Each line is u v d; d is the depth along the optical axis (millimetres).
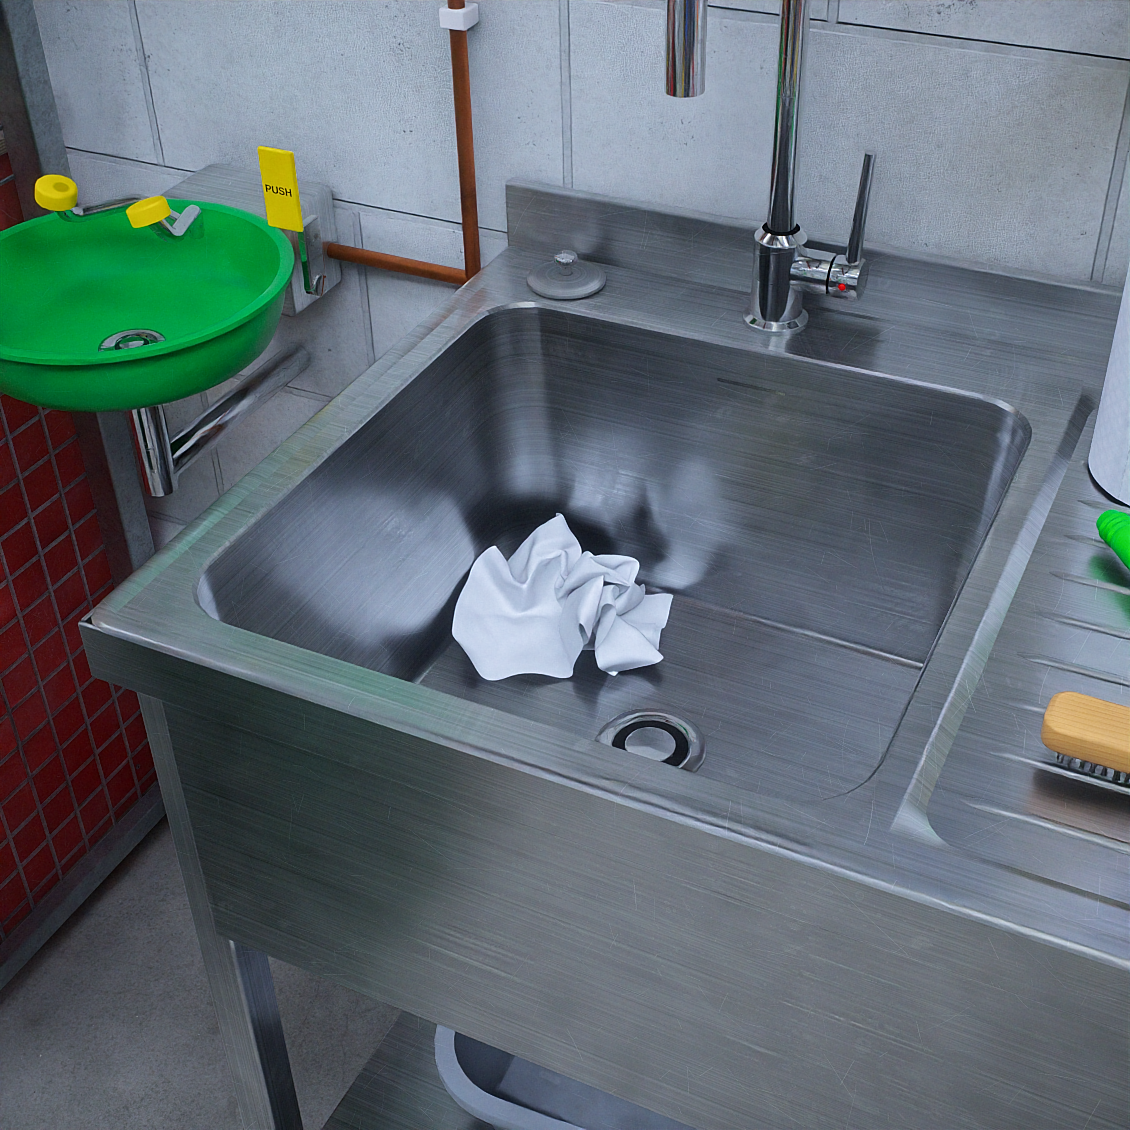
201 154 1534
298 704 941
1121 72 1116
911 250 1255
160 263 1472
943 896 799
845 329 1279
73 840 2019
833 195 1265
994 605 991
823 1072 924
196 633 983
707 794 862
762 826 841
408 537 1282
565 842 911
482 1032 1064
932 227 1243
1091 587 1012
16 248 1414
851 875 815
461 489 1349
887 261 1259
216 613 1061
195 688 979
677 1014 956
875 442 1253
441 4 1326
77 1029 1830
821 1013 895
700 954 914
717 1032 948
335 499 1169
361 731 928
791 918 861
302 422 1679
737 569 1379
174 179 1568
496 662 1357
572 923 952
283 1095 1323
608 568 1360
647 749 1264
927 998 848
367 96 1411
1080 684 938
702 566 1395
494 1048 1515
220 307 1432
